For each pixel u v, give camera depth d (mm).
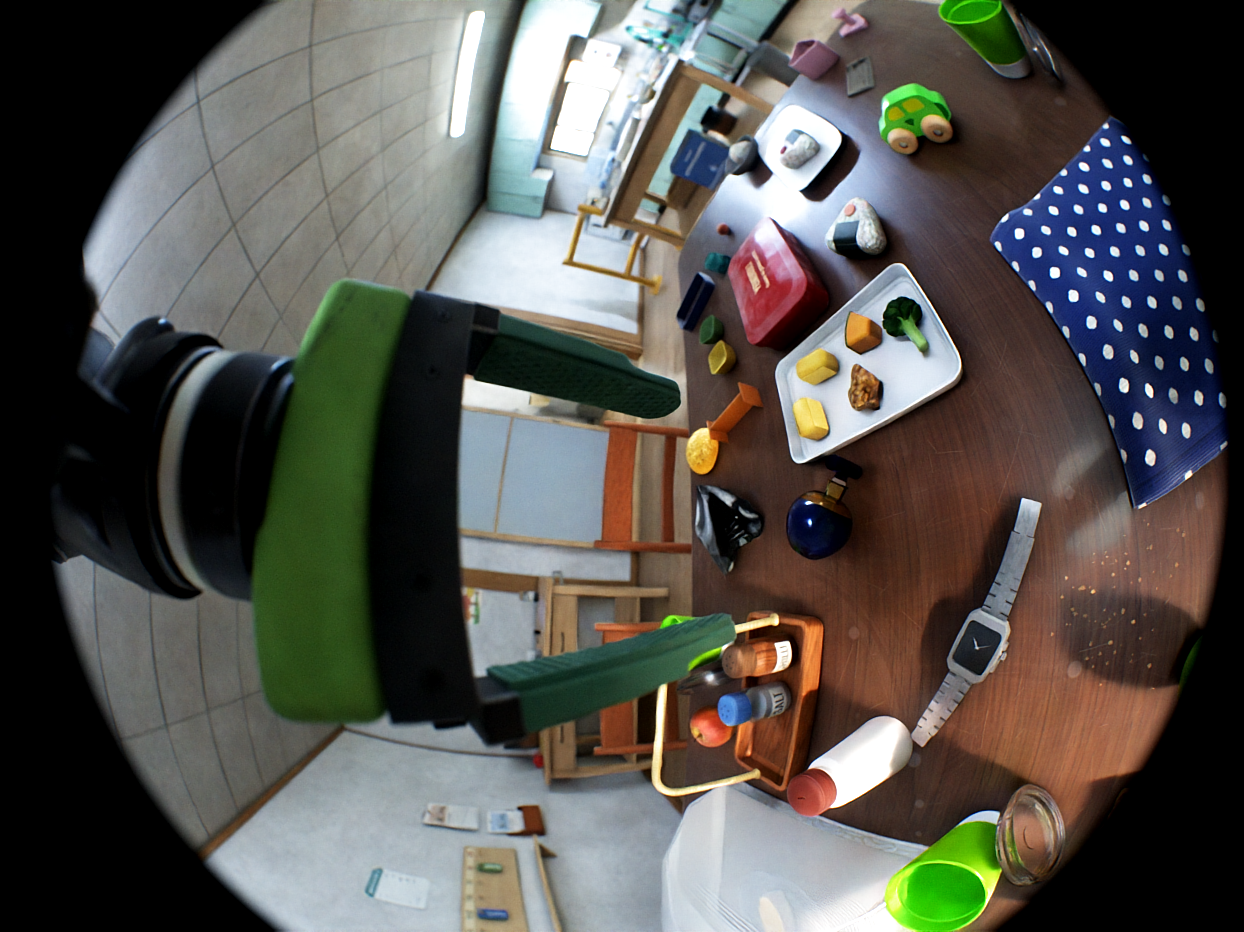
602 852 938
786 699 278
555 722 68
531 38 1412
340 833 459
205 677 373
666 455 1090
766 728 301
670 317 2941
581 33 1433
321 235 1038
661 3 1174
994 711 98
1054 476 105
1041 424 117
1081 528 79
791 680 294
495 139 2595
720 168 1639
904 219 216
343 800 710
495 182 3190
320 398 52
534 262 3548
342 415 55
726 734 329
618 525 999
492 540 2489
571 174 3478
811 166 326
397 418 65
